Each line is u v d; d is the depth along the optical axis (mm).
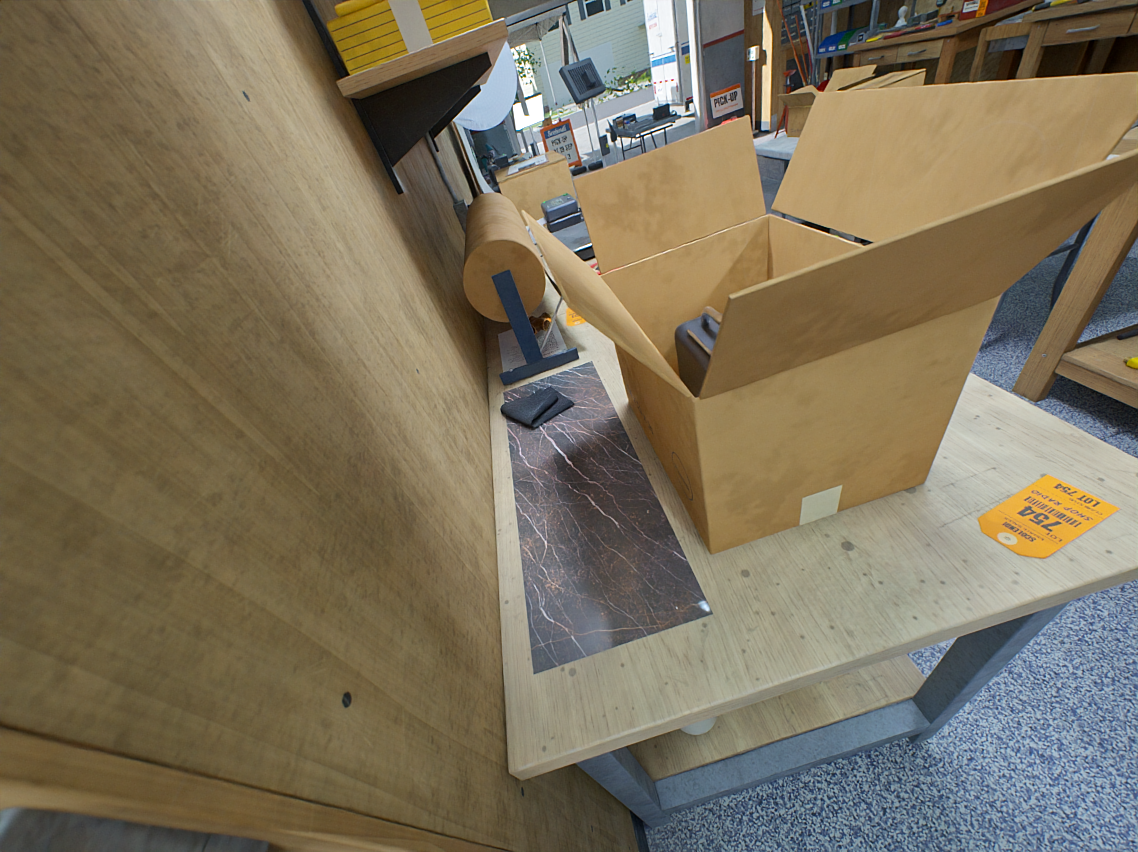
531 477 715
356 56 628
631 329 412
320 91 571
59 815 132
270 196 357
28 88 191
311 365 330
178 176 262
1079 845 830
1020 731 964
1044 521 445
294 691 217
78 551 151
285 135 424
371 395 411
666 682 431
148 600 167
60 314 172
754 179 619
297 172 421
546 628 509
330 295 400
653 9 8211
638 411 707
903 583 439
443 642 384
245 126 357
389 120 718
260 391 266
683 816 1012
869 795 954
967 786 925
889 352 372
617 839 752
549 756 412
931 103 414
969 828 881
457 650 405
